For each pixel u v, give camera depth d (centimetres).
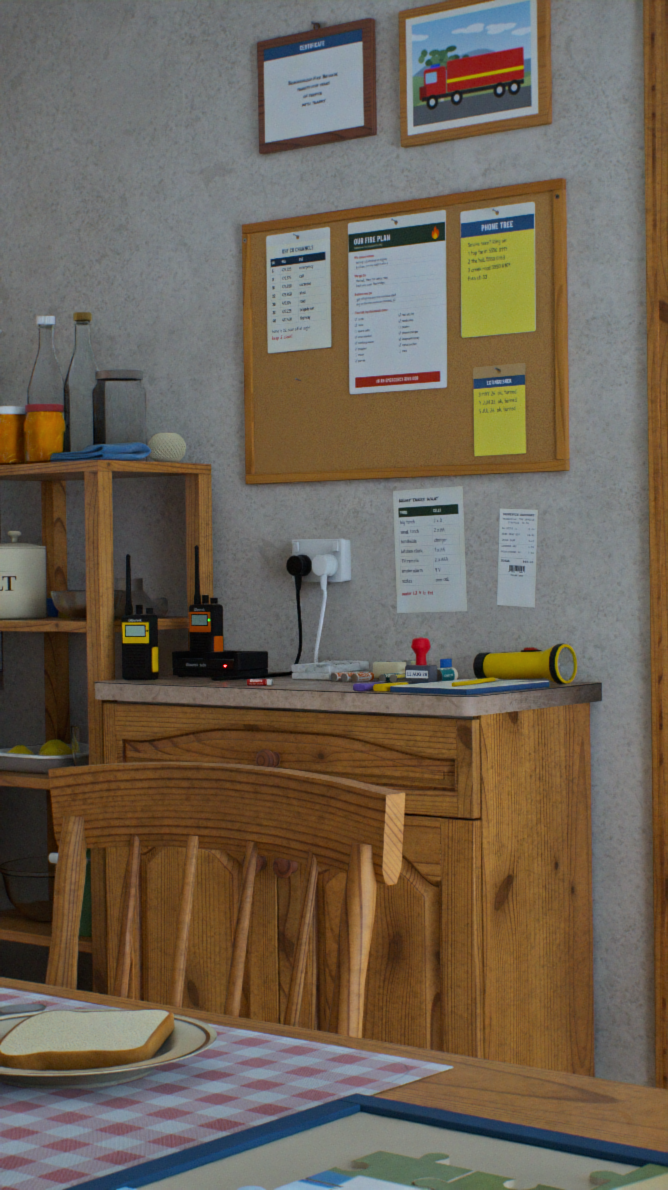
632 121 334.9
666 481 330.6
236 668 365.2
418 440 361.9
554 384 344.3
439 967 321.9
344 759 331.1
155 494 402.6
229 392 390.1
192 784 200.9
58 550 412.9
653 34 329.8
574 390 343.0
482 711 315.5
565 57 342.4
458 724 317.0
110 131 407.8
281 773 193.6
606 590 340.1
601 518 340.3
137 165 403.4
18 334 425.5
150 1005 169.6
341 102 369.7
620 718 339.0
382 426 366.7
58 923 206.5
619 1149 123.8
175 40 396.4
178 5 395.7
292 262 378.3
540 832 329.2
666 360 330.1
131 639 365.0
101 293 410.4
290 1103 138.2
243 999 347.2
